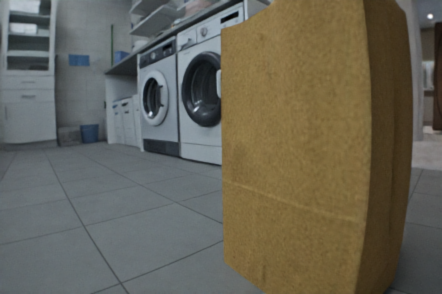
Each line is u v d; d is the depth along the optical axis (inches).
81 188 37.48
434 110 146.77
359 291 9.35
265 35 12.71
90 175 46.96
